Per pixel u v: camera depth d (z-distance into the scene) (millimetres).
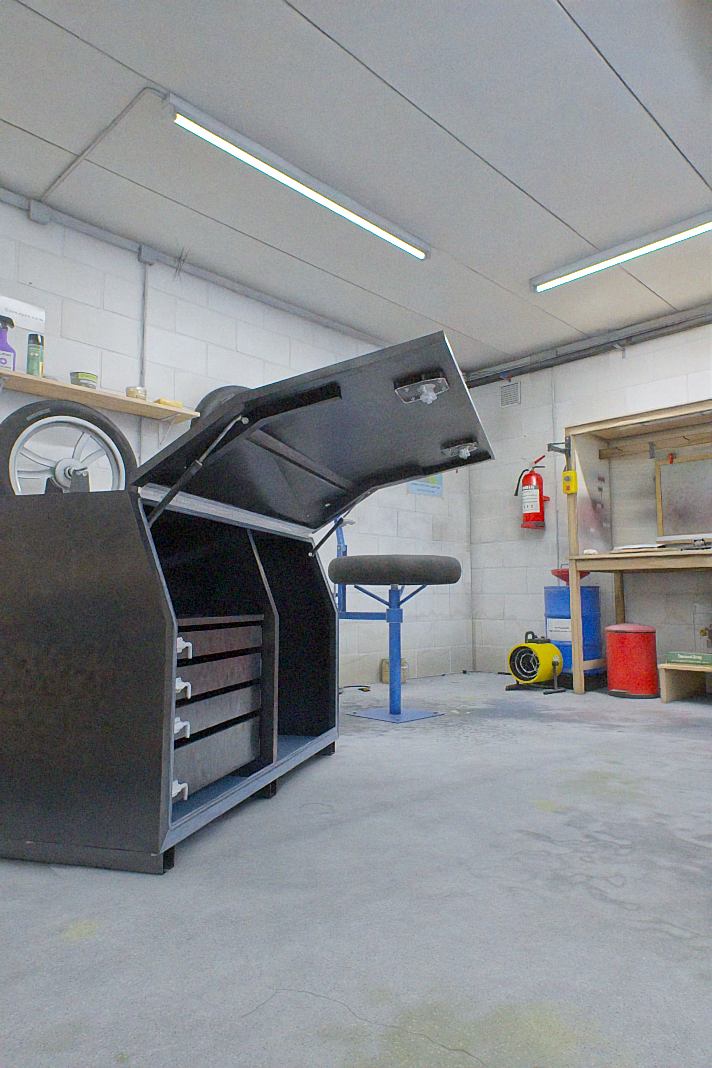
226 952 1109
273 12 2216
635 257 3773
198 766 1635
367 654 4581
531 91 2553
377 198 3208
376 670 4630
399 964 1071
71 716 1479
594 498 4380
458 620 5321
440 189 3141
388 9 2205
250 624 2026
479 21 2251
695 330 4410
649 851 1551
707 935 1173
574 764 2351
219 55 2386
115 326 3482
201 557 2093
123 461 3094
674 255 3757
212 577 2076
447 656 5188
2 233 3134
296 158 2923
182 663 2058
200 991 1002
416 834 1650
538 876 1407
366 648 4577
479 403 5554
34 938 1164
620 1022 934
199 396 3800
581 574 4490
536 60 2411
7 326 2985
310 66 2431
